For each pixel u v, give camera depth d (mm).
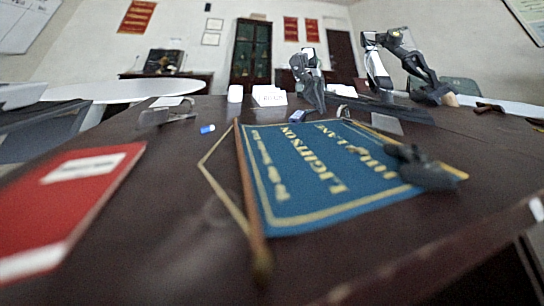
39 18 2190
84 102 644
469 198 296
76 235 208
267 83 2877
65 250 193
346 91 1173
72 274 174
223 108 781
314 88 576
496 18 2187
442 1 2778
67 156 345
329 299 164
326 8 4712
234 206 262
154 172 332
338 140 499
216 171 342
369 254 203
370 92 1385
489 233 247
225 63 3131
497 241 246
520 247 433
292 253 201
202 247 204
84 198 246
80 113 645
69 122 639
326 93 1024
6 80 1965
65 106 578
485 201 291
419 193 304
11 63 1986
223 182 312
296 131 552
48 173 294
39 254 181
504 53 2081
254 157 385
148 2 3138
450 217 257
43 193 252
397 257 201
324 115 733
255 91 1054
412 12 3208
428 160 357
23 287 163
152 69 2447
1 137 1705
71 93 996
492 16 2223
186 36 3110
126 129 521
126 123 566
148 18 3017
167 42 2957
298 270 185
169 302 157
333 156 412
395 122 536
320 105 552
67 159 335
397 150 410
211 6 3497
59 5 2417
